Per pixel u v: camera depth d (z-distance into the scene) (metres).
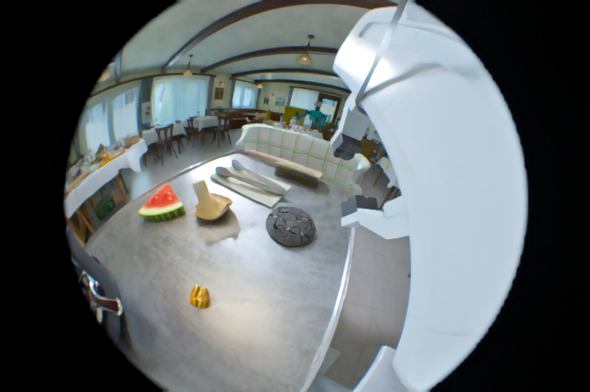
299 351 0.079
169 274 0.104
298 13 0.441
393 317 0.642
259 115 2.417
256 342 0.081
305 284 0.154
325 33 0.852
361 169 0.347
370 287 0.912
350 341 0.521
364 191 2.448
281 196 0.291
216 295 0.113
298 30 0.869
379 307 0.744
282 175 0.372
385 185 3.156
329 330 0.103
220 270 0.140
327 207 0.301
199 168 0.324
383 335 0.518
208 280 0.124
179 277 0.109
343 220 0.071
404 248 1.365
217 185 0.280
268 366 0.058
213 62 1.944
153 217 0.144
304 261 0.182
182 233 0.161
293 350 0.080
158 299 0.070
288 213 0.232
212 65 2.090
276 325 0.103
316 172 0.374
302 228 0.213
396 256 1.239
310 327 0.106
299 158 0.422
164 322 0.052
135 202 0.154
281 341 0.088
